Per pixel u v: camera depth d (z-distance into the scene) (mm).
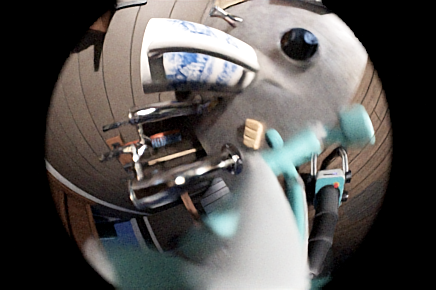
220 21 164
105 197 621
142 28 116
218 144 377
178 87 142
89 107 170
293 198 51
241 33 146
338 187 260
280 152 54
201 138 497
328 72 57
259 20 90
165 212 2935
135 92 336
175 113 365
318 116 102
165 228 2510
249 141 229
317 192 399
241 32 144
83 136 200
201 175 231
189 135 831
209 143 437
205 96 371
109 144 381
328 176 342
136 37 135
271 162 56
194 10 142
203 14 176
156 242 1976
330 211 186
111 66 154
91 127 232
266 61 142
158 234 2237
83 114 151
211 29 85
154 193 167
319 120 102
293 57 82
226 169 274
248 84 202
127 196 933
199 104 407
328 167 529
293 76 114
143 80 89
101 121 275
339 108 64
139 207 146
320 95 87
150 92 125
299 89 115
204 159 262
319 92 87
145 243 1586
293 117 142
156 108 309
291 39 65
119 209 1054
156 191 170
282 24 64
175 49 51
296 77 111
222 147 350
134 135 504
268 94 171
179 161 1050
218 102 304
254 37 130
